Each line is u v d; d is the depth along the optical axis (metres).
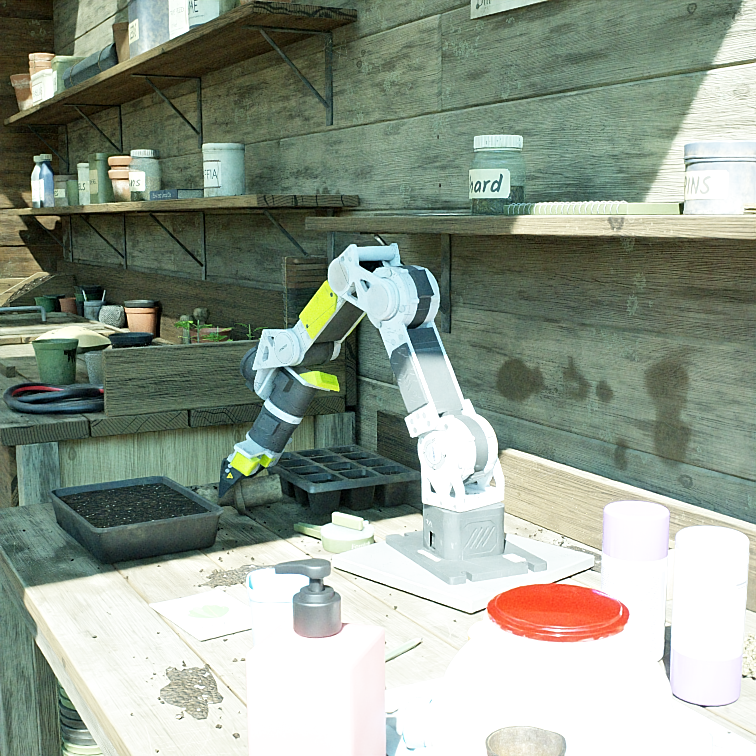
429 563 1.248
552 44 1.430
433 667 1.025
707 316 1.223
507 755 0.594
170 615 1.152
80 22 3.605
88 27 3.517
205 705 0.939
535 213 1.208
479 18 1.572
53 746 1.797
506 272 1.562
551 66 1.435
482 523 1.264
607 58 1.337
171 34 2.373
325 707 0.725
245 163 2.406
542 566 1.244
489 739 0.583
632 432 1.351
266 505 1.609
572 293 1.433
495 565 1.239
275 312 2.235
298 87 2.132
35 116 3.548
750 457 1.184
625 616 0.794
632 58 1.298
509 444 1.590
